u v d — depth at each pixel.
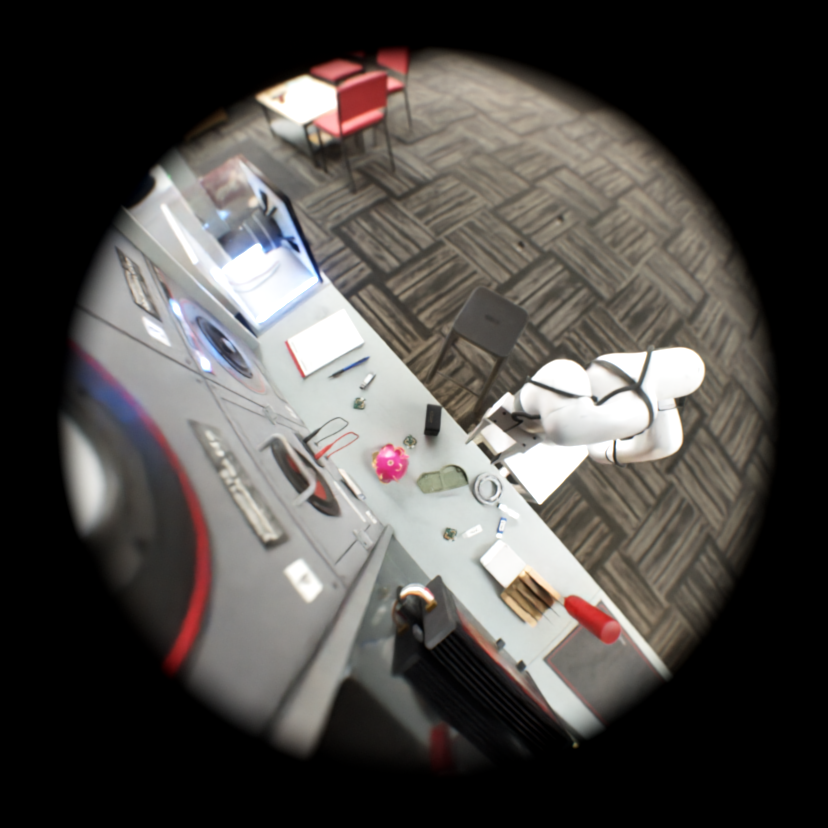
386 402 0.806
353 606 0.249
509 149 2.366
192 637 0.106
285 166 2.241
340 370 0.814
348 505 0.561
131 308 0.259
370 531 0.557
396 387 0.817
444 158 2.290
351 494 0.653
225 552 0.174
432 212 2.109
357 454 0.770
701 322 1.967
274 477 0.343
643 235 2.162
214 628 0.122
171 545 0.135
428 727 0.196
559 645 0.657
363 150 2.271
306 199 2.131
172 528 0.144
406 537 0.724
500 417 0.474
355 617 0.236
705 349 1.906
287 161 2.267
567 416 0.346
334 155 2.284
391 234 2.043
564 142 2.458
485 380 1.784
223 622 0.130
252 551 0.201
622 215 2.209
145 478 0.146
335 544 0.359
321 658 0.158
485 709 0.312
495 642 0.448
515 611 0.683
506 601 0.657
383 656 0.241
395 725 0.170
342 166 2.241
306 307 0.872
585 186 2.279
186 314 0.434
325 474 0.579
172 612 0.106
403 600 0.405
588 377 0.403
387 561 0.501
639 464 1.680
